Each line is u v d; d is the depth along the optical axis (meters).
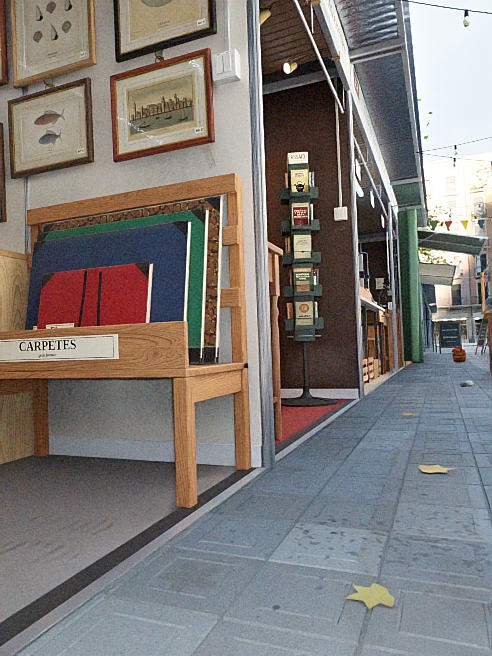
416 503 1.172
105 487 1.393
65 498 1.301
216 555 0.911
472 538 0.949
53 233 1.777
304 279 3.197
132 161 1.773
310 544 0.948
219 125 1.645
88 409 1.820
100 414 1.799
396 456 1.663
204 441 1.638
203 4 1.649
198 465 1.619
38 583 0.823
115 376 1.273
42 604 0.751
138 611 0.725
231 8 1.639
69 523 1.108
